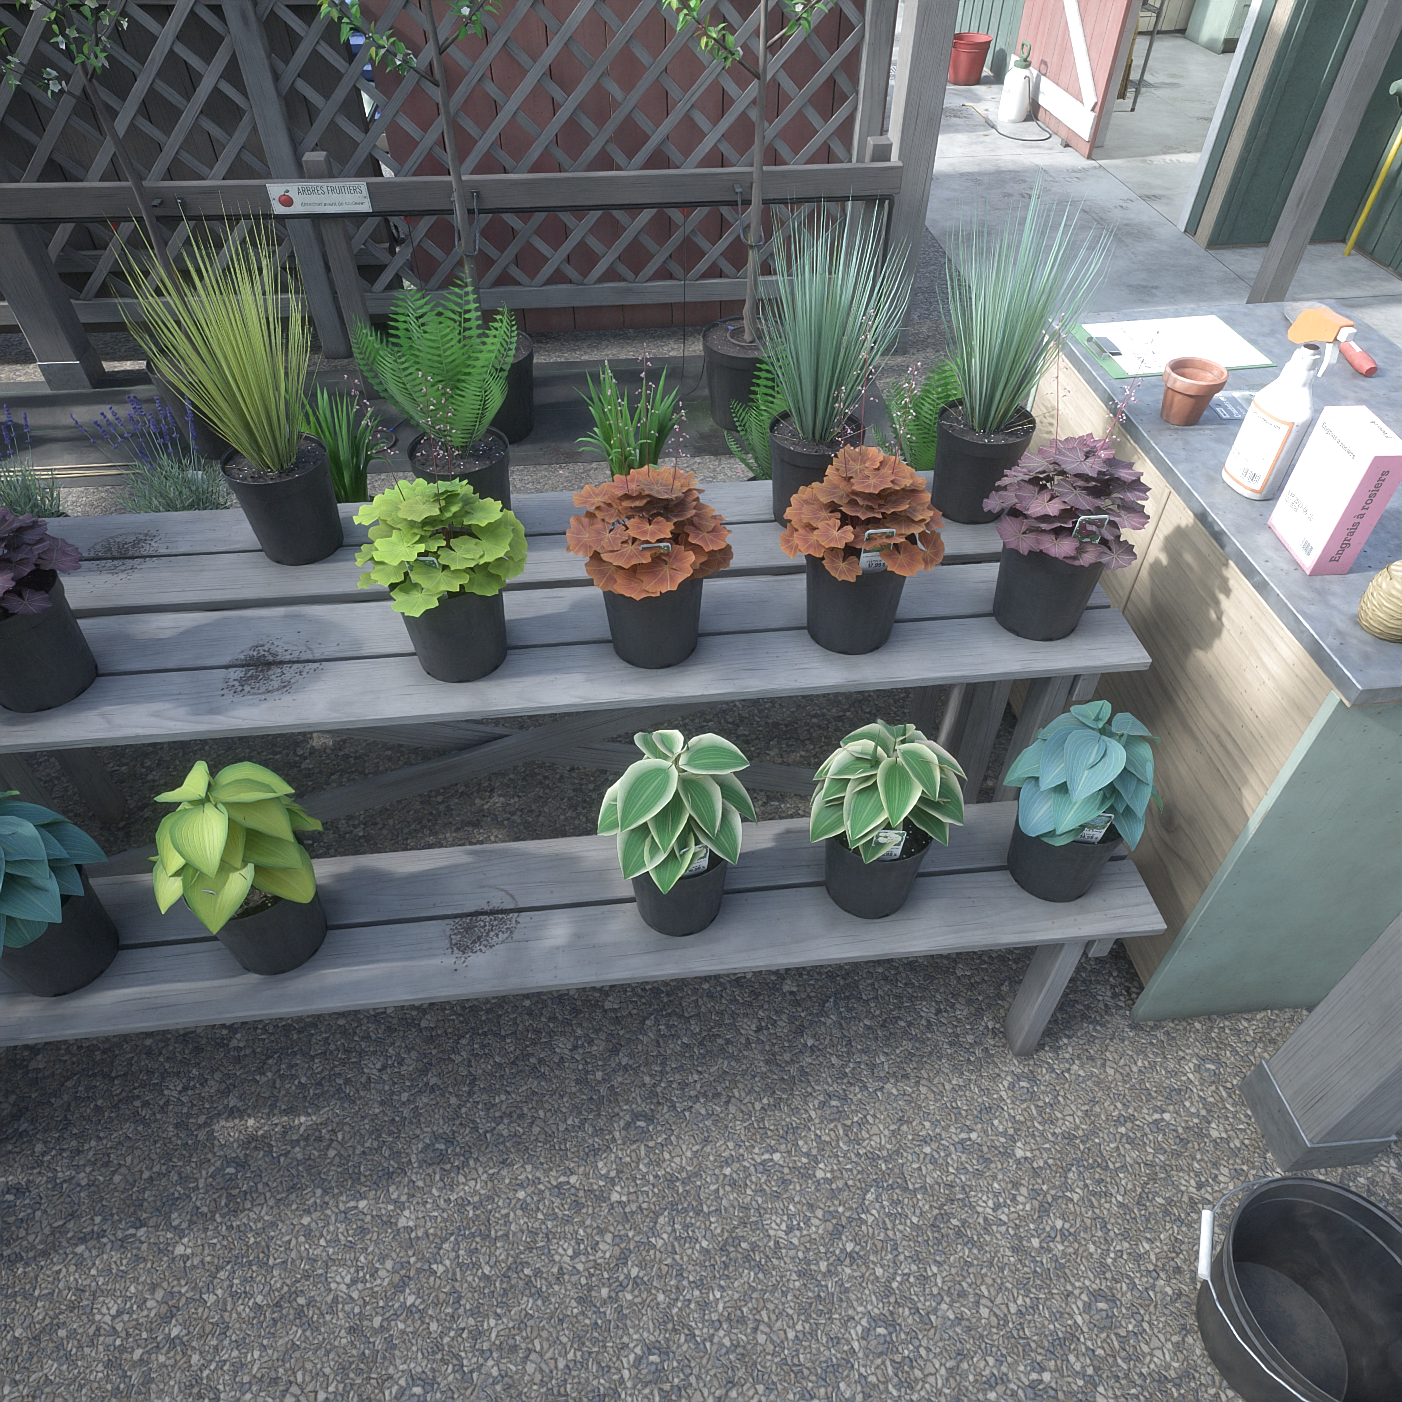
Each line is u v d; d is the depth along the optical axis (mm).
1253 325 1983
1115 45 5227
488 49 3249
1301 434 1457
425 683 1461
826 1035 1861
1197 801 1614
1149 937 1800
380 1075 1806
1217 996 1839
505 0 3269
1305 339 1402
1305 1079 1615
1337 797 1428
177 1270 1584
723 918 1520
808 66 3487
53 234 3628
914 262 3653
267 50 3204
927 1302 1549
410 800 2270
